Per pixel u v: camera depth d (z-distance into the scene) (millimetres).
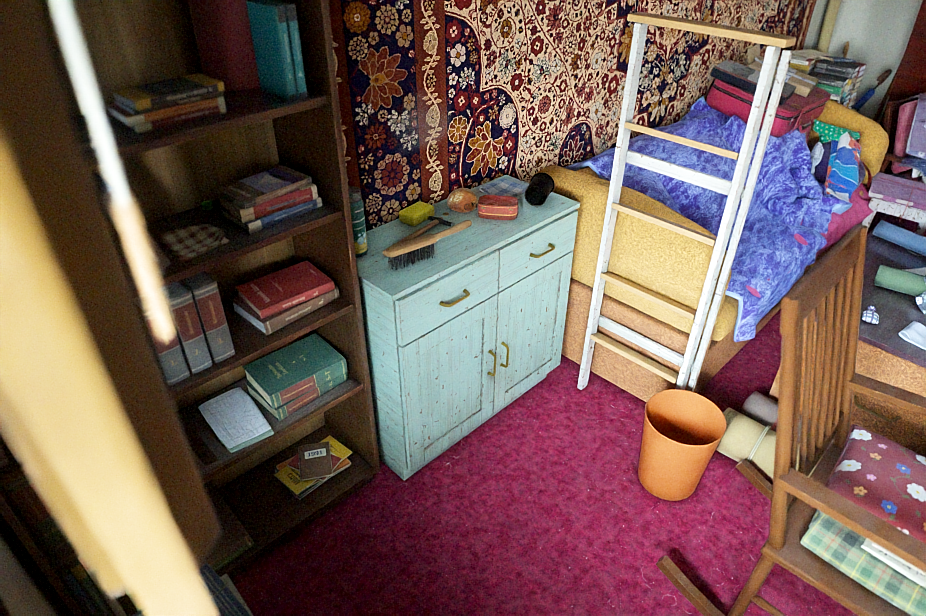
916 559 1134
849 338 1544
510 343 2139
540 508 2016
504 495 2060
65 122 452
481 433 2294
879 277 2221
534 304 2145
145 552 563
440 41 1863
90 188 486
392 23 1708
